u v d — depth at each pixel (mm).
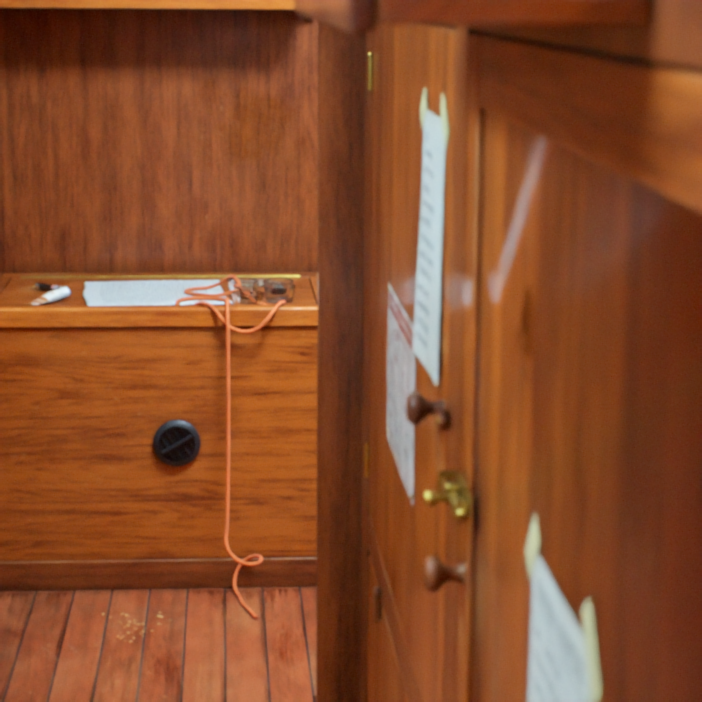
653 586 666
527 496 942
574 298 812
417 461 1434
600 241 755
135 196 3989
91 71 3927
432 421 1329
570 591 826
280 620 3391
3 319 3434
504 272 1015
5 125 3938
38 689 3049
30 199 3974
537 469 912
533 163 917
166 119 3960
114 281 3860
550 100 844
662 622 652
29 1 3705
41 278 3925
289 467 3539
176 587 3564
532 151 920
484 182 1090
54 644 3258
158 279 3924
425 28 1358
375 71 1805
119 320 3450
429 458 1350
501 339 1027
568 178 825
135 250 4013
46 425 3487
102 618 3394
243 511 3551
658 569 658
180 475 3527
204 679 3099
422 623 1405
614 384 730
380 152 1754
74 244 4001
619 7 638
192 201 4000
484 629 1102
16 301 3637
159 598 3507
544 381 890
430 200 1324
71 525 3531
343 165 1955
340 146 1950
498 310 1038
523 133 947
